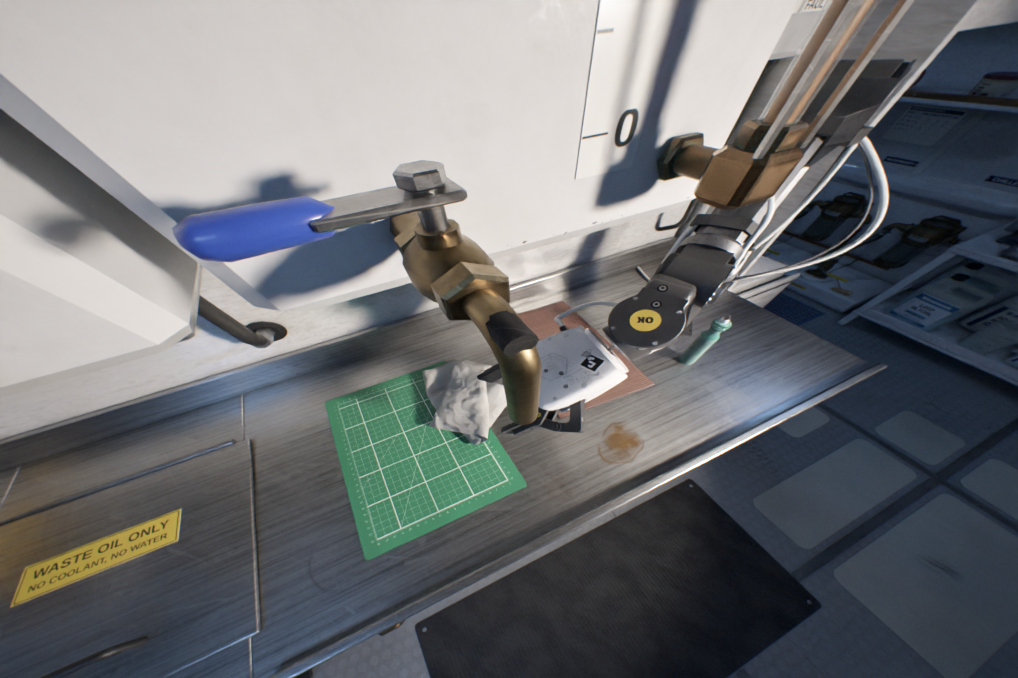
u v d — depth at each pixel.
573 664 0.848
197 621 0.343
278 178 0.113
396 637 0.908
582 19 0.112
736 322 0.614
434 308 0.603
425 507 0.412
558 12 0.107
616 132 0.152
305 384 0.570
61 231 0.118
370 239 0.147
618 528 1.060
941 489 1.088
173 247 0.182
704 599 0.923
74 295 0.119
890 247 1.527
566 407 0.365
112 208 0.152
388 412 0.515
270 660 0.323
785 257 1.920
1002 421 1.239
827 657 0.832
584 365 0.326
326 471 0.456
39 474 0.479
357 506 0.418
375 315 0.555
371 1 0.089
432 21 0.097
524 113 0.129
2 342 0.120
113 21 0.075
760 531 1.034
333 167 0.118
